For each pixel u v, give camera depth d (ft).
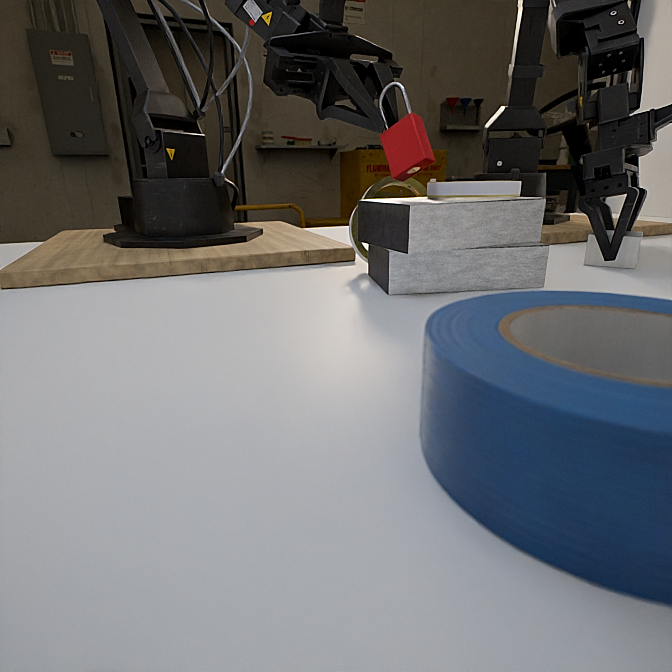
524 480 0.418
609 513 0.379
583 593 0.397
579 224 2.533
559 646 0.353
